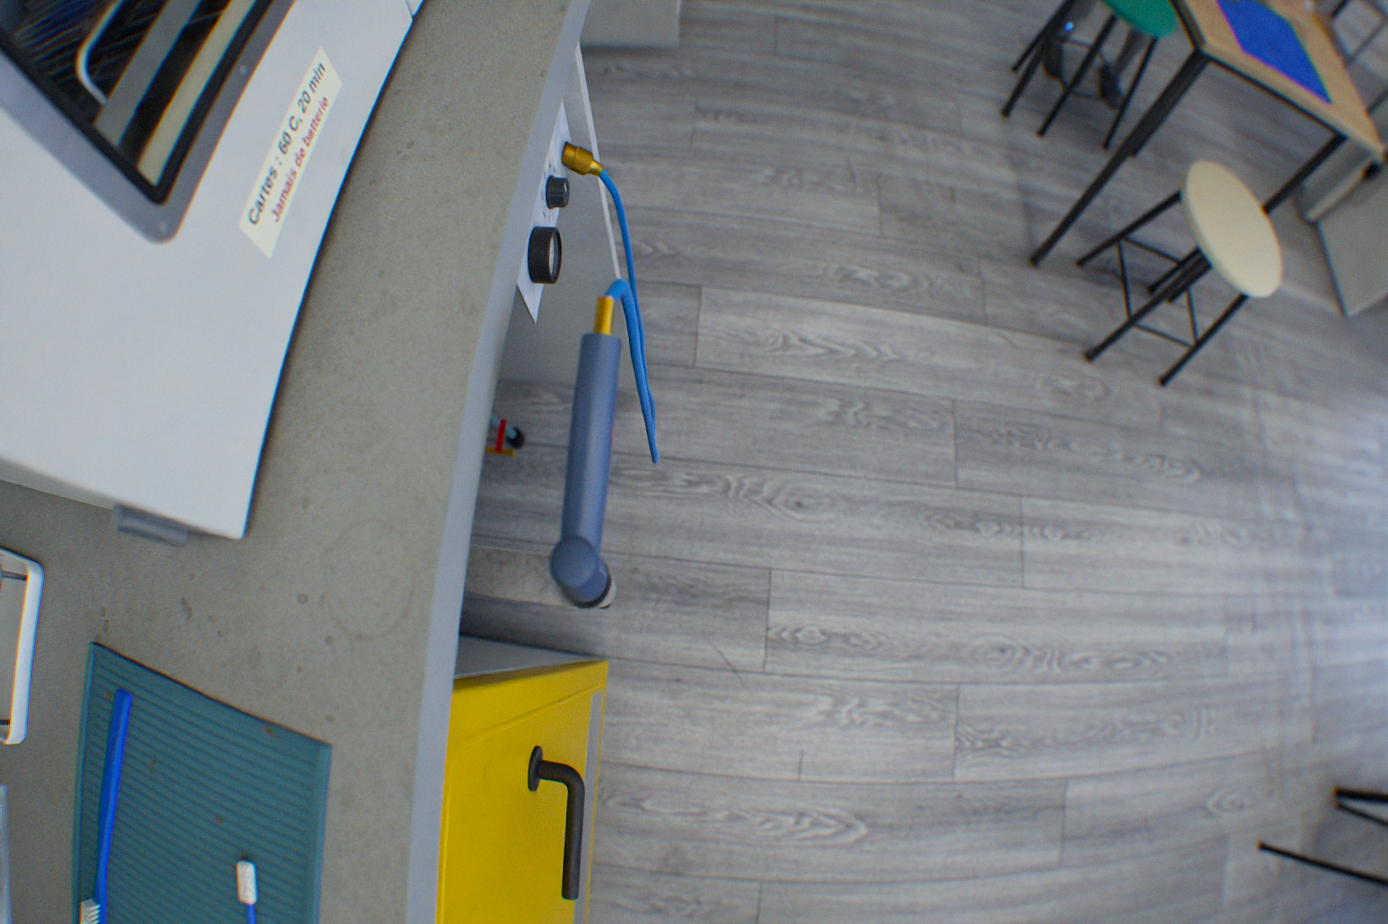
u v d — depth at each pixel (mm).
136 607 274
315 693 267
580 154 552
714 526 1202
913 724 1103
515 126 354
